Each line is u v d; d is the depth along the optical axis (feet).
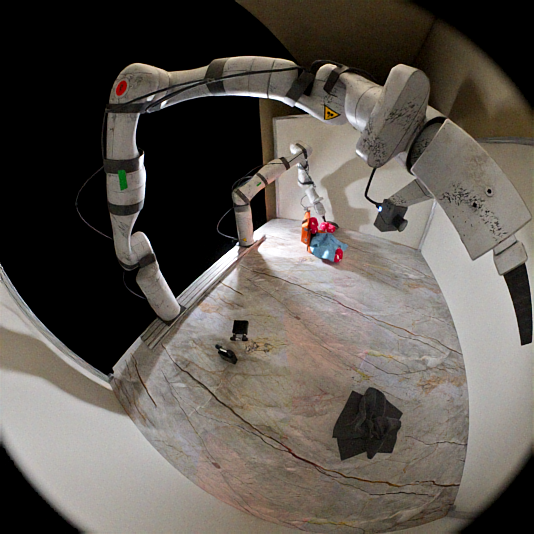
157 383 1.199
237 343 1.624
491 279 0.708
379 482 0.382
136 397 1.021
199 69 0.268
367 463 0.573
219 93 0.392
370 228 3.523
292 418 1.022
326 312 1.880
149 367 1.323
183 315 1.879
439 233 2.122
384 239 3.436
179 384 1.231
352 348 1.479
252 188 2.329
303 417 1.020
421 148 0.192
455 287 1.514
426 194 0.271
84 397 0.465
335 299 2.031
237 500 0.419
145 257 1.240
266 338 1.663
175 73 0.262
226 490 0.489
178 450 0.717
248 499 0.436
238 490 0.501
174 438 0.800
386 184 2.661
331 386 1.209
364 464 0.574
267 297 2.127
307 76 0.299
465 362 0.872
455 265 1.566
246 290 2.247
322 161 3.043
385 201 0.411
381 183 2.712
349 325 1.704
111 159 0.432
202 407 1.083
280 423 0.994
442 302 1.727
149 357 1.419
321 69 0.250
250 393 1.214
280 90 0.363
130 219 0.825
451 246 1.700
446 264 1.850
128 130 0.355
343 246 3.102
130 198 0.706
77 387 0.465
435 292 1.920
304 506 0.363
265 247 3.161
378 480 0.402
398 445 0.601
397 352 1.334
